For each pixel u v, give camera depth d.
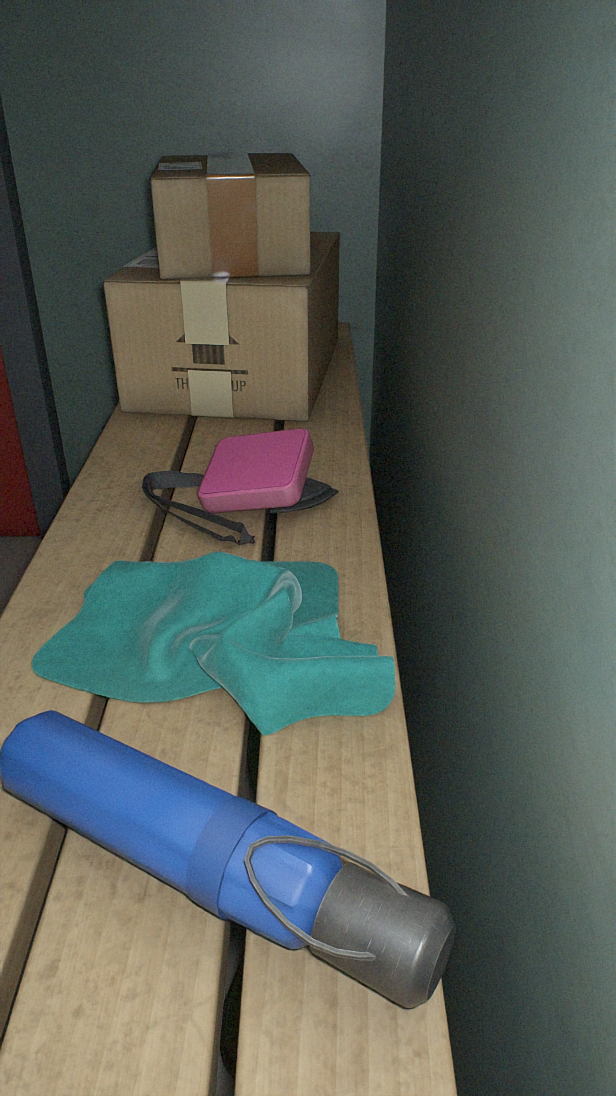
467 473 0.551
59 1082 0.315
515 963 0.419
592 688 0.304
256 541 0.669
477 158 0.511
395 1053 0.324
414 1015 0.337
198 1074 0.317
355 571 0.629
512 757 0.427
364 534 0.678
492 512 0.475
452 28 0.597
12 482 1.494
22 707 0.500
